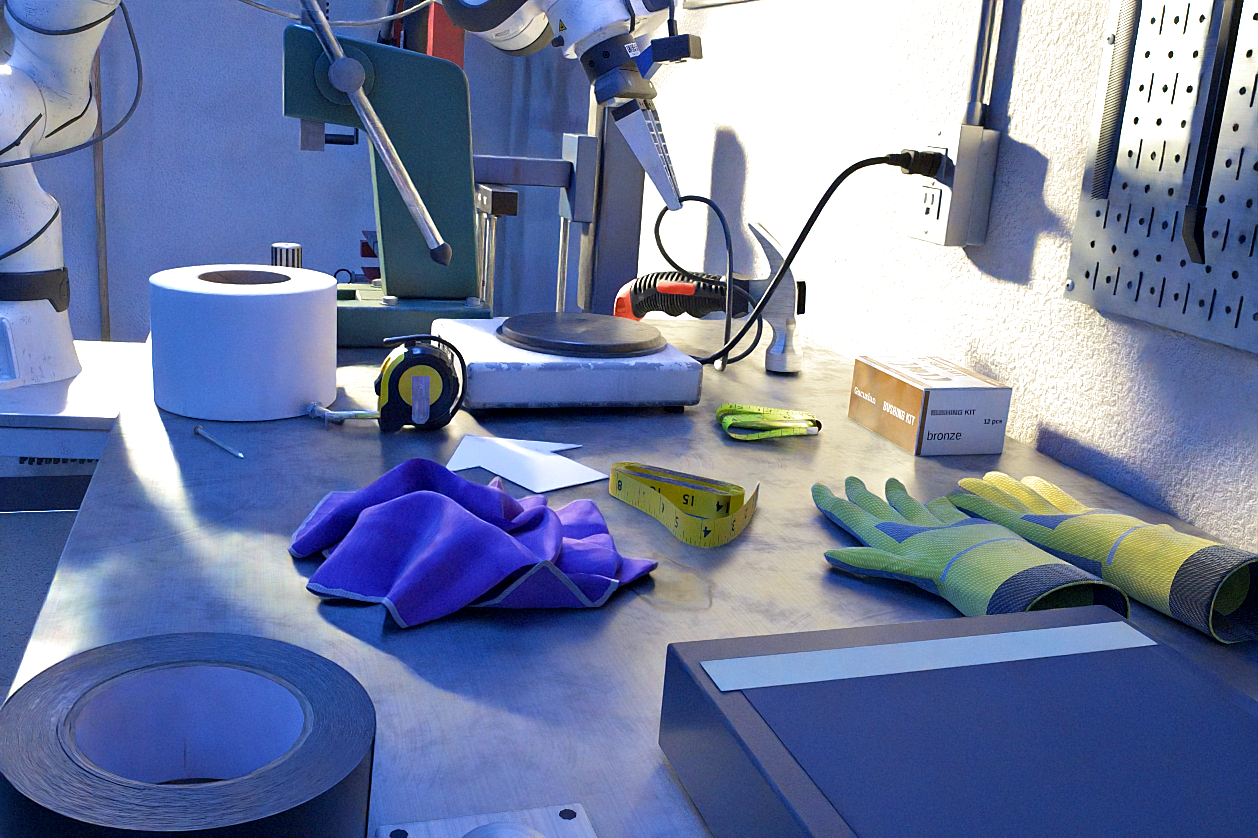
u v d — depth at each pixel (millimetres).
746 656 469
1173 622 664
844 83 1356
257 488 769
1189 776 400
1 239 1357
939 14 1164
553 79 2669
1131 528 704
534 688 538
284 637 567
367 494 653
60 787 342
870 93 1299
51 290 1406
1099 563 705
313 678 426
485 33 1180
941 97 1164
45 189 2811
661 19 1203
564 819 426
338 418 908
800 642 485
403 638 576
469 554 602
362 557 614
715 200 1743
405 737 488
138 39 2782
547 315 1125
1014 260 1057
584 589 632
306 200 3015
